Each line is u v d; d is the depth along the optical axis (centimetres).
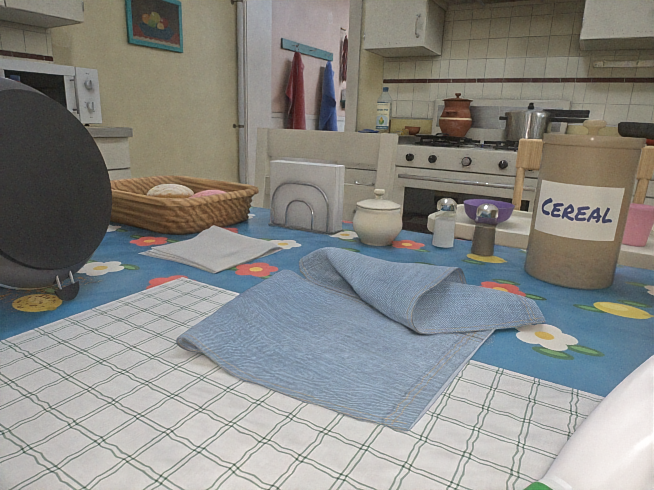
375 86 297.0
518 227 96.2
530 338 44.6
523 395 34.8
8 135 42.5
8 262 42.1
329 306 49.1
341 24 469.7
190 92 312.7
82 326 43.3
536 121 224.4
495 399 34.2
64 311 46.7
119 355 38.4
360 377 35.9
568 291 58.2
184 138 315.1
